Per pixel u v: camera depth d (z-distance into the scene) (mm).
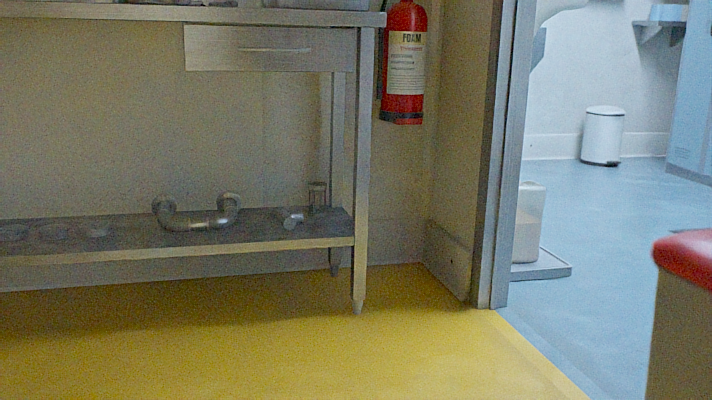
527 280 2273
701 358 642
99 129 2026
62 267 2089
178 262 2187
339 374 1628
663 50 4470
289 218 1914
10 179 1994
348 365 1672
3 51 1897
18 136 1968
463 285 2083
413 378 1619
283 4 1694
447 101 2191
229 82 2094
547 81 4293
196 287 2129
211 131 2120
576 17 4227
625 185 3725
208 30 1634
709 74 3706
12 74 1920
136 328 1835
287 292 2112
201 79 2068
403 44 2044
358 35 1757
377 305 2035
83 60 1961
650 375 720
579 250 2599
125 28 1969
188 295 2066
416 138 2319
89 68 1972
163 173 2114
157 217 1901
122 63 1993
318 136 2221
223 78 2086
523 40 1827
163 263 2174
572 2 2089
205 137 2120
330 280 2221
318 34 1710
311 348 1754
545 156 4417
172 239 1810
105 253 1706
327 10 1671
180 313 1938
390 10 2053
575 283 2258
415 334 1851
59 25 1919
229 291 2106
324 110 2202
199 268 2212
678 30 4380
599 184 3730
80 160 2035
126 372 1606
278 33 1682
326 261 2331
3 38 1888
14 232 1756
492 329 1895
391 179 2335
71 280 2106
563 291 2186
